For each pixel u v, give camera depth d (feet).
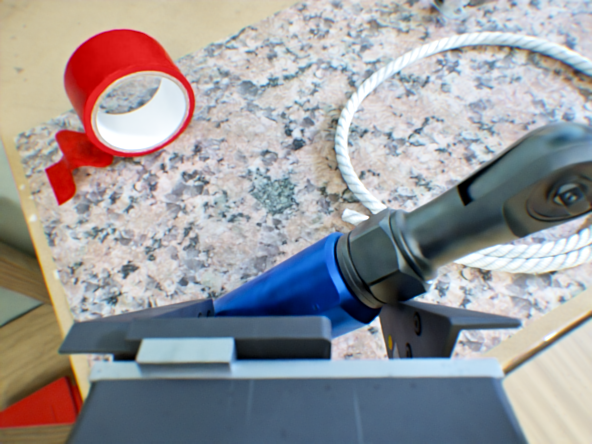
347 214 0.992
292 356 0.345
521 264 0.910
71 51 1.341
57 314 0.992
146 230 1.056
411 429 0.283
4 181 2.257
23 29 1.402
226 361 0.315
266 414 0.294
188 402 0.303
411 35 1.239
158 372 0.324
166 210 1.074
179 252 1.024
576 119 1.077
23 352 3.219
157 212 1.074
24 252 2.813
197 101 1.209
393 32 1.250
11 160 1.186
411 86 1.164
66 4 1.434
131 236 1.053
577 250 0.941
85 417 0.296
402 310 0.524
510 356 0.869
